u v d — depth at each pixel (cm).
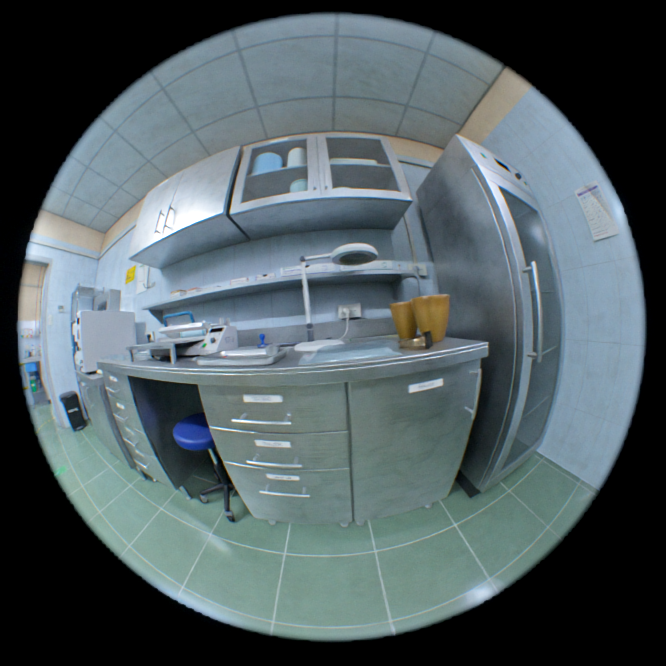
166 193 60.9
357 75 33.5
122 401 41.5
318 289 99.1
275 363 45.2
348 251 60.6
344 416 43.1
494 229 42.3
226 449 42.8
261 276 86.7
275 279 79.7
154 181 81.8
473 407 40.2
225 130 68.9
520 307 38.1
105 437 36.3
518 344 39.7
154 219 61.3
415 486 44.3
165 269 96.4
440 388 43.5
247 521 47.9
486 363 56.7
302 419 42.9
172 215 61.7
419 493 44.5
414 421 43.5
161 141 43.1
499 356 49.2
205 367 41.4
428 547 26.7
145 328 96.9
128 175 48.9
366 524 49.8
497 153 47.6
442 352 40.2
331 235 98.5
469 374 43.6
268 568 21.6
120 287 94.9
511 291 41.3
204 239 80.4
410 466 44.0
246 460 43.0
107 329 57.8
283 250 98.2
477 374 40.3
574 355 32.7
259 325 98.9
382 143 66.3
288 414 42.9
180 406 73.4
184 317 97.7
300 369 39.7
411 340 46.0
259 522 49.1
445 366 40.3
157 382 60.2
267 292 98.6
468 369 43.6
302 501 43.7
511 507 22.9
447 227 71.2
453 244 70.3
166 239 64.7
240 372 39.4
